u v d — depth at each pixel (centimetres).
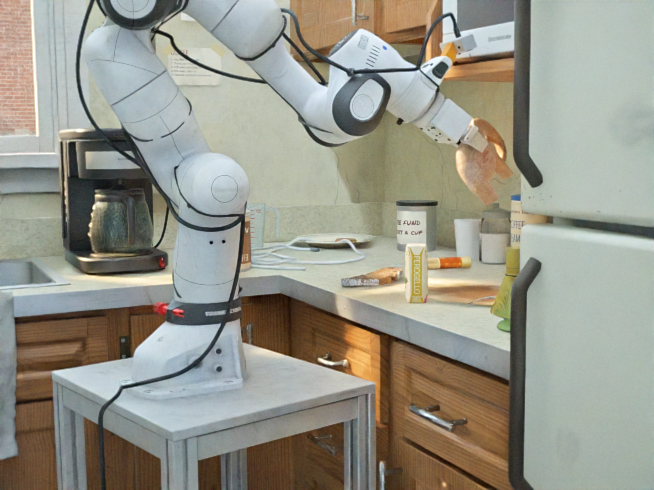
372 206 268.2
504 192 218.7
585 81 98.8
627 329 95.3
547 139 105.1
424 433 147.3
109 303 177.7
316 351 185.8
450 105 153.2
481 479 133.4
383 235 270.2
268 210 253.5
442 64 152.8
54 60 227.3
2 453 170.1
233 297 149.3
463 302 158.8
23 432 175.3
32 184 225.5
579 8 98.9
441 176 243.4
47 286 180.3
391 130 266.1
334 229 263.4
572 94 100.8
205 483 193.0
